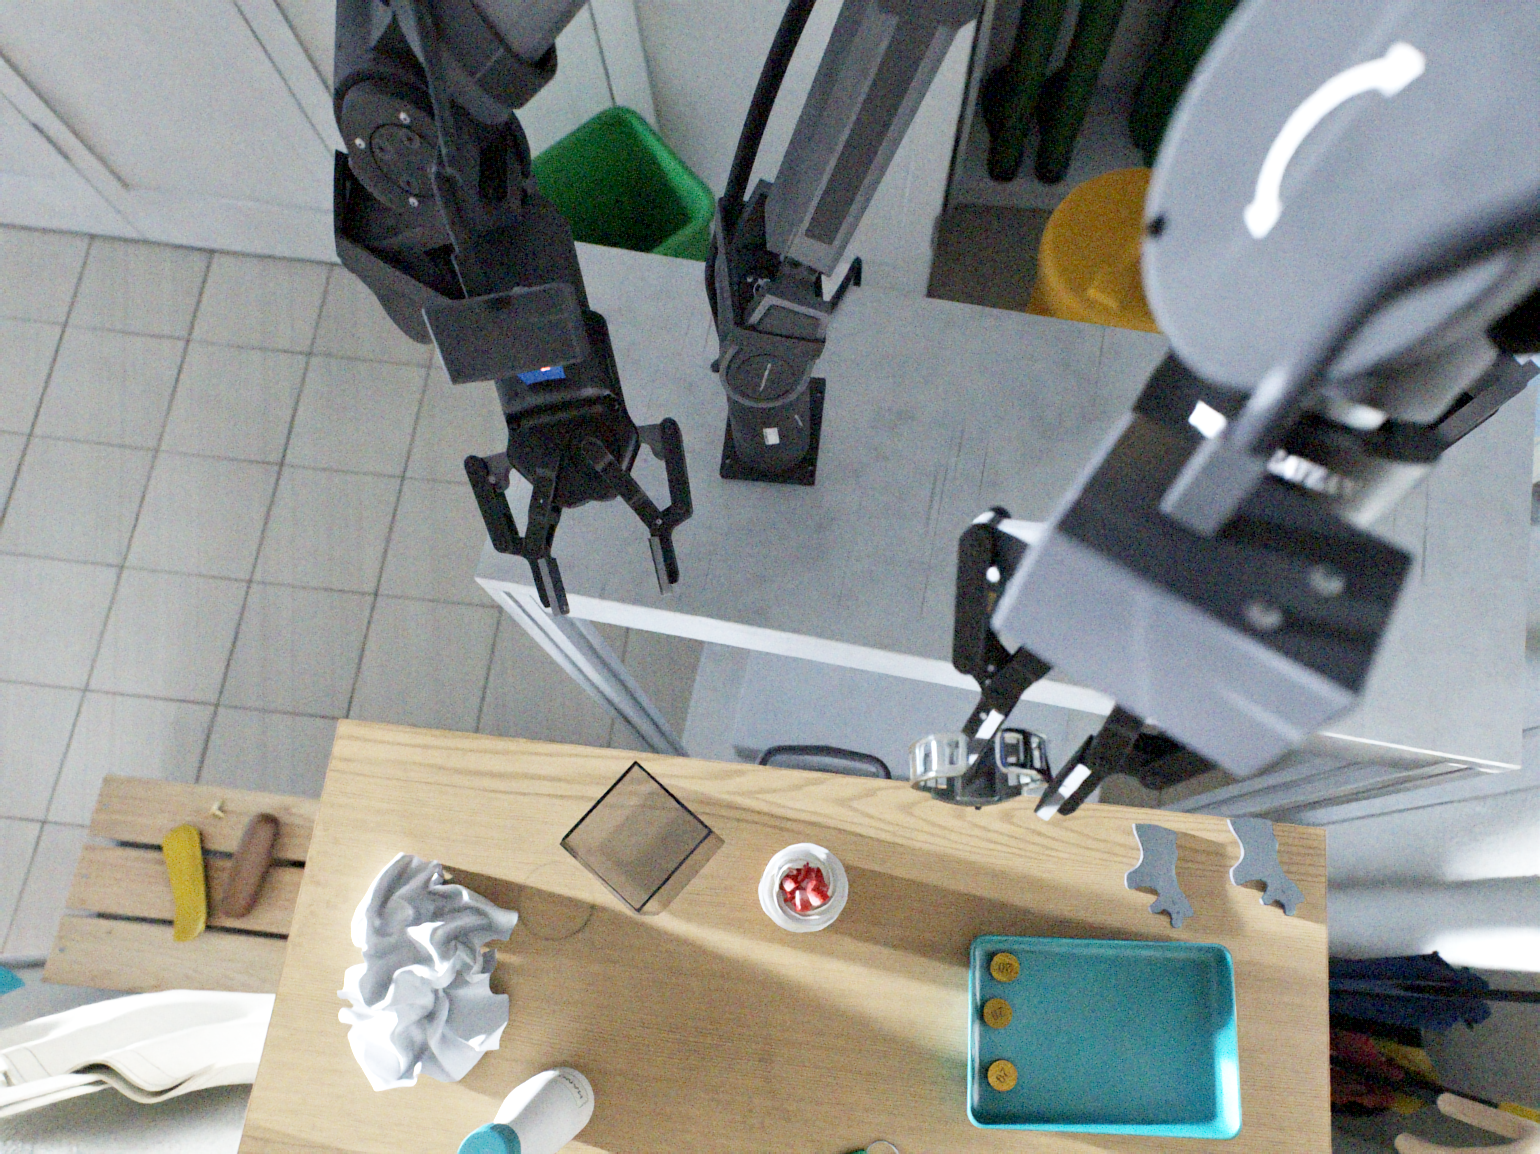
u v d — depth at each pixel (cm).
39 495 168.6
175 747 157.5
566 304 33.4
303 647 161.3
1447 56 9.8
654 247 147.7
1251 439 12.0
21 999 102.6
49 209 174.3
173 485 168.8
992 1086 53.3
